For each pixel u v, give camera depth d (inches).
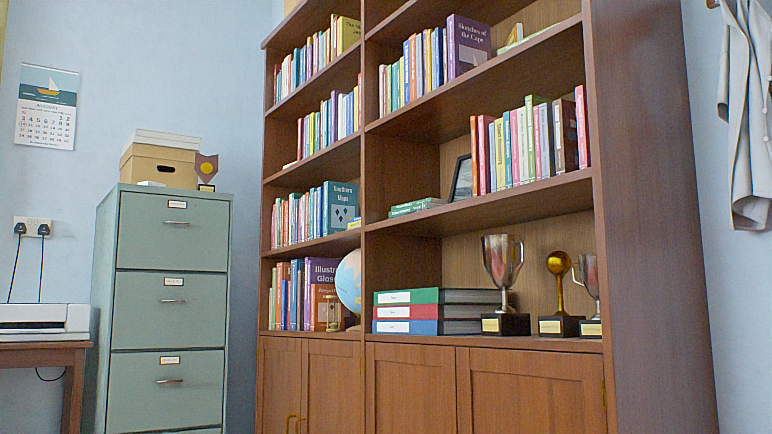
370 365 69.80
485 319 59.12
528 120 53.60
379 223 70.61
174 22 130.12
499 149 56.56
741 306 47.12
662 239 47.22
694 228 49.61
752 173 44.32
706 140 50.56
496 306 65.44
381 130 74.62
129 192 97.30
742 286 47.18
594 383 43.68
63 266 112.80
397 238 75.64
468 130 74.82
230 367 126.02
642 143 47.61
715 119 50.06
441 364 58.83
